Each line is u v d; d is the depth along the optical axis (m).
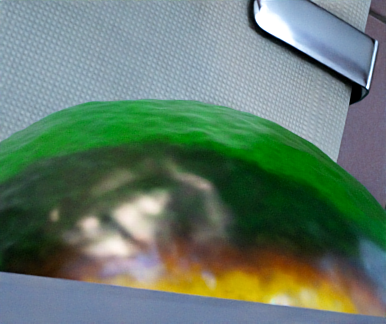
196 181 0.112
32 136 0.125
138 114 0.126
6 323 0.063
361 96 0.282
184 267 0.104
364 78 0.276
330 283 0.108
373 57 0.279
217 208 0.109
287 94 0.265
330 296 0.107
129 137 0.119
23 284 0.069
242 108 0.257
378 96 1.322
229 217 0.108
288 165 0.119
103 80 0.238
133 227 0.107
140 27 0.245
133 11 0.245
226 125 0.124
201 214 0.108
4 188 0.116
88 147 0.118
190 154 0.115
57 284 0.071
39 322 0.063
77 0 0.238
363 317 0.073
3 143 0.128
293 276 0.106
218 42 0.256
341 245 0.112
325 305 0.106
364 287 0.110
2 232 0.111
